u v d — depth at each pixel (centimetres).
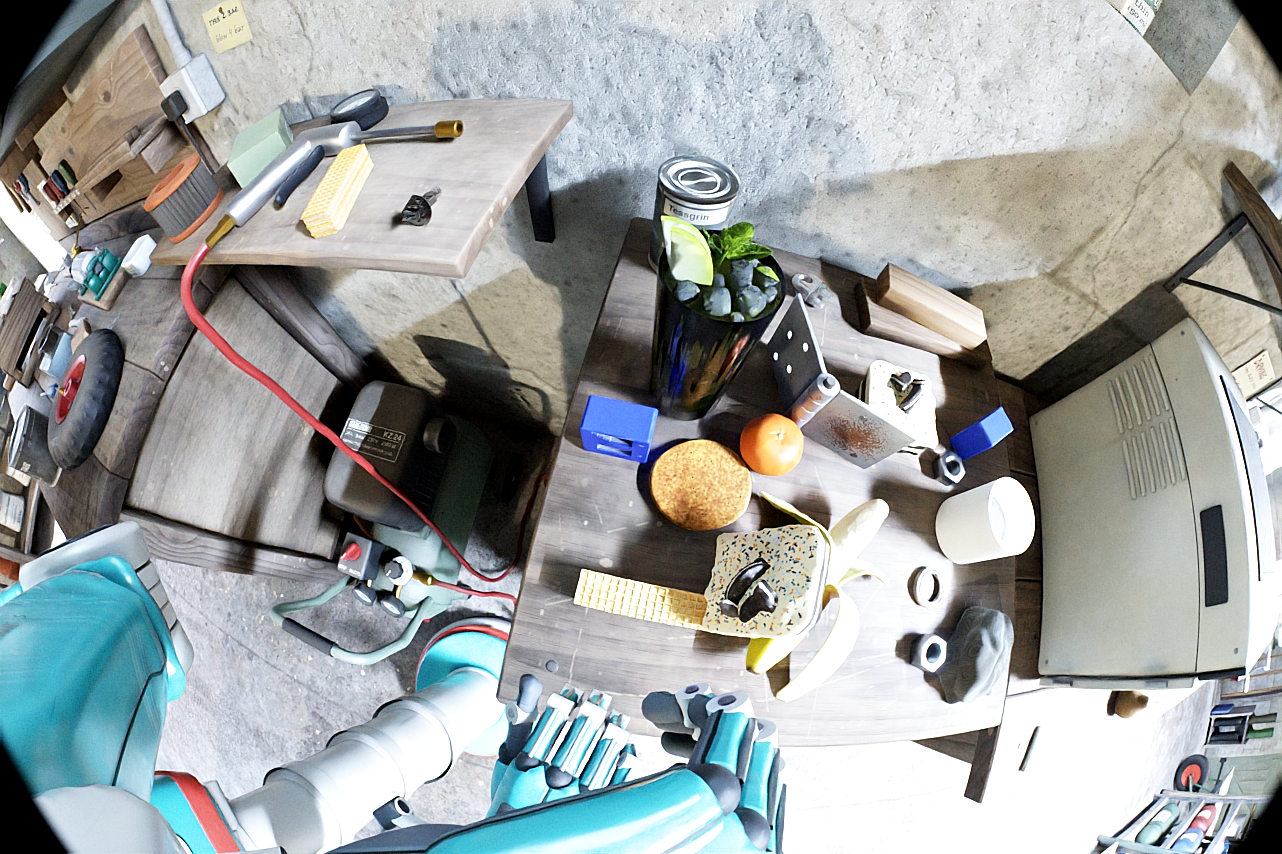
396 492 62.6
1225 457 14.0
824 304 41.7
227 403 55.8
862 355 39.6
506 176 25.9
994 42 15.8
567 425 34.0
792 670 27.9
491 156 26.9
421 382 106.6
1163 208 17.4
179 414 43.7
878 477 34.6
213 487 53.8
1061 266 32.0
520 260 55.4
